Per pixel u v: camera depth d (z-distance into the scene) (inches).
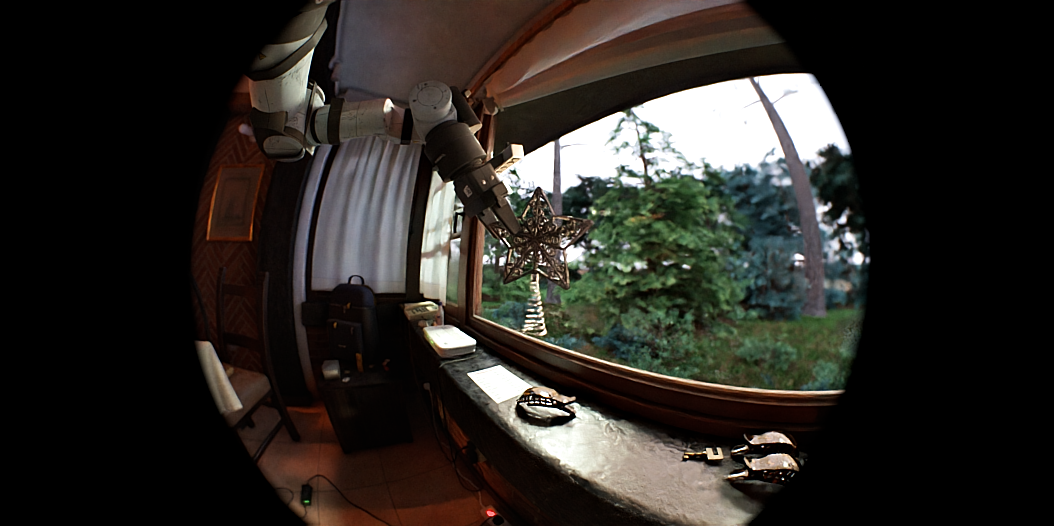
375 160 43.64
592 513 4.60
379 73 30.97
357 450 20.08
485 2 17.91
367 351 31.97
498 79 29.17
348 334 29.11
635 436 8.81
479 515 14.64
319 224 33.52
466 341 23.56
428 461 24.42
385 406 26.56
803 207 87.79
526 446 8.91
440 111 8.51
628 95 38.03
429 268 41.69
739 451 3.95
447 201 36.51
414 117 8.73
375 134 8.97
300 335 28.21
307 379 27.15
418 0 13.93
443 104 8.37
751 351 58.31
